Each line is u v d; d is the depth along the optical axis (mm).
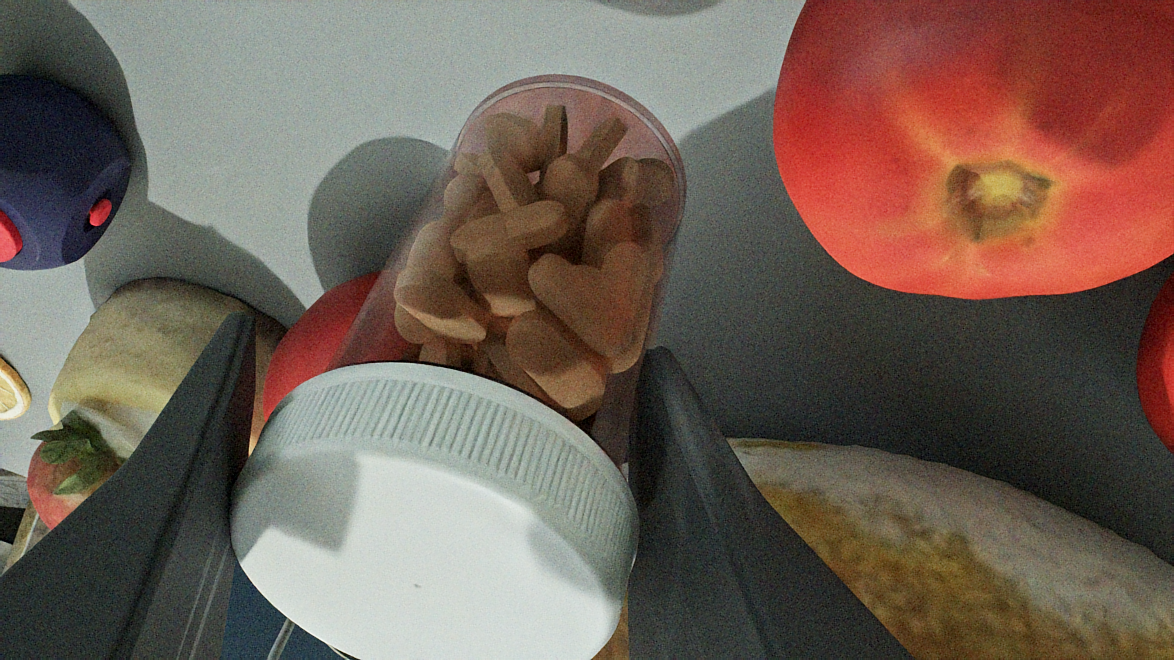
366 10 200
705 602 101
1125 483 247
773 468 199
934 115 126
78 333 318
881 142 130
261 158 239
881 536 182
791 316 234
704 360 253
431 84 210
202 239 267
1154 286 202
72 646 74
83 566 81
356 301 230
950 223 137
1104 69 118
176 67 224
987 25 121
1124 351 216
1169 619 182
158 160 249
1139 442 236
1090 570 184
